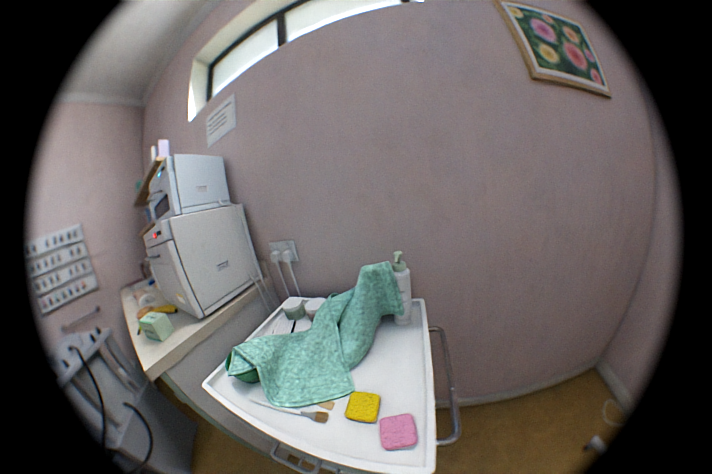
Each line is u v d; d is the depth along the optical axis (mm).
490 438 344
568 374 352
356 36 315
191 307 332
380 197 440
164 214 379
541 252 342
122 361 263
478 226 387
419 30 267
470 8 186
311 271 564
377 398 211
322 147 442
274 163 494
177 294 349
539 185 303
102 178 492
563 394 304
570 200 273
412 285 481
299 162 471
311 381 261
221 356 353
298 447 130
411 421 161
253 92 442
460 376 533
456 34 242
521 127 279
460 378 537
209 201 462
